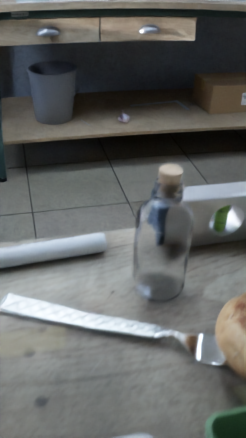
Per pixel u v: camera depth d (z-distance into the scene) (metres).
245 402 0.264
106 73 2.703
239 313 0.270
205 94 2.476
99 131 2.224
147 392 0.270
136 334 0.299
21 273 0.355
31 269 0.359
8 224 1.943
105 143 2.620
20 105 2.496
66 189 2.191
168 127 2.291
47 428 0.248
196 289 0.345
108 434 0.246
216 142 2.684
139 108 2.496
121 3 1.819
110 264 0.367
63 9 1.784
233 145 2.660
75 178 2.279
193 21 1.971
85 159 2.450
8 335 0.303
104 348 0.297
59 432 0.246
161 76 2.791
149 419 0.254
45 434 0.245
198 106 2.558
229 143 2.681
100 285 0.346
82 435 0.245
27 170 2.336
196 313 0.325
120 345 0.299
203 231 0.381
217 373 0.282
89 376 0.278
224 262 0.372
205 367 0.286
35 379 0.275
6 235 1.879
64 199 2.117
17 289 0.340
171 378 0.278
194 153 2.551
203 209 0.367
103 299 0.334
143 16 1.923
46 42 1.889
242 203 0.373
